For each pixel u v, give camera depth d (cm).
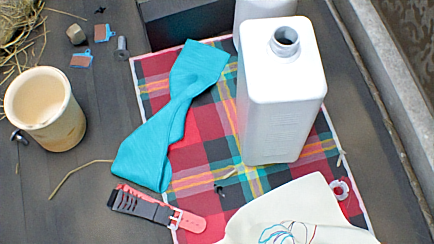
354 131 55.4
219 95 58.1
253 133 43.9
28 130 48.9
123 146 54.6
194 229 50.2
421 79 51.7
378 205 51.2
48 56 62.2
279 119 41.2
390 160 53.7
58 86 52.9
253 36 39.8
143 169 52.2
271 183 52.8
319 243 45.7
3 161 55.4
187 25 58.5
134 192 52.6
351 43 63.3
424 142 50.1
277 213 50.7
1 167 55.1
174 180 53.4
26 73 50.0
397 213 50.8
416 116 51.6
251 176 53.3
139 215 50.9
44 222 51.8
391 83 54.2
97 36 62.7
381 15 57.5
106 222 51.7
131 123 57.0
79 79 60.3
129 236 50.9
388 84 55.0
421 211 52.3
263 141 45.9
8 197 53.3
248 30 40.3
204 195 52.4
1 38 59.7
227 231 46.8
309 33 40.0
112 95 59.0
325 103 57.4
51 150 54.8
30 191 53.6
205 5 56.2
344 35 64.1
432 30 46.5
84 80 60.2
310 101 38.2
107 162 54.8
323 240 45.4
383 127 55.7
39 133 49.3
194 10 56.4
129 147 54.2
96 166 54.8
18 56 62.5
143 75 59.9
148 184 51.7
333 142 54.8
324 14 63.7
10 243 50.7
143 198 52.2
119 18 64.6
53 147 53.6
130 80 59.9
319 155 54.1
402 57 55.0
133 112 57.8
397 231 49.8
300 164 53.7
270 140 45.8
